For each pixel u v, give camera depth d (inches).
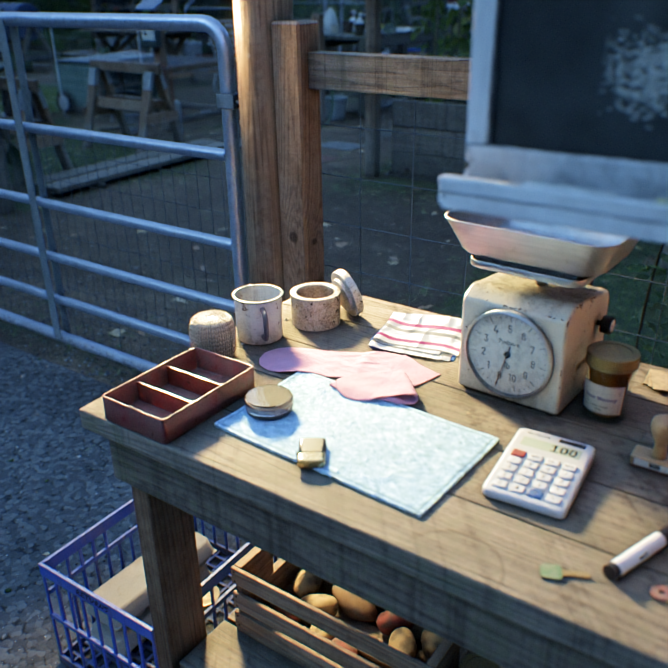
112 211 197.91
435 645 50.90
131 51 415.53
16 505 87.08
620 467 38.29
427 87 66.19
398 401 43.90
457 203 24.79
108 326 131.89
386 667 51.69
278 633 52.31
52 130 98.22
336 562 37.22
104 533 67.59
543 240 39.05
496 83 24.87
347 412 43.20
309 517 35.95
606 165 23.52
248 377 45.32
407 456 39.14
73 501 87.57
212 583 60.83
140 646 57.65
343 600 55.16
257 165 77.62
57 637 65.64
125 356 107.22
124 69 262.25
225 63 78.16
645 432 41.15
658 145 22.72
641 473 37.80
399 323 53.52
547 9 23.16
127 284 150.03
